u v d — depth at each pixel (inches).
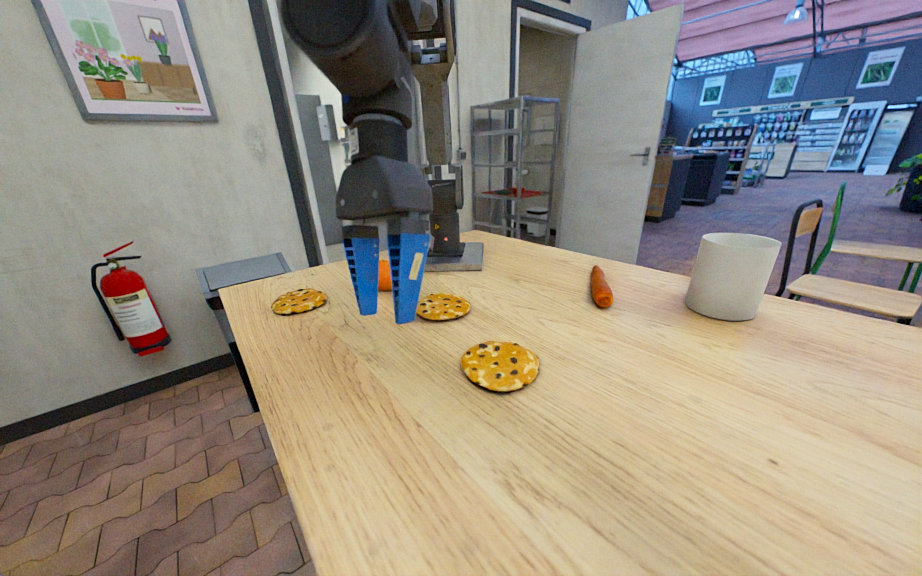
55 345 58.06
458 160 98.93
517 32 99.96
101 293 59.79
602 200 127.44
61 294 56.73
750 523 8.09
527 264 26.68
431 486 9.33
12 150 49.34
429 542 8.00
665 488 8.99
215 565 39.09
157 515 44.95
